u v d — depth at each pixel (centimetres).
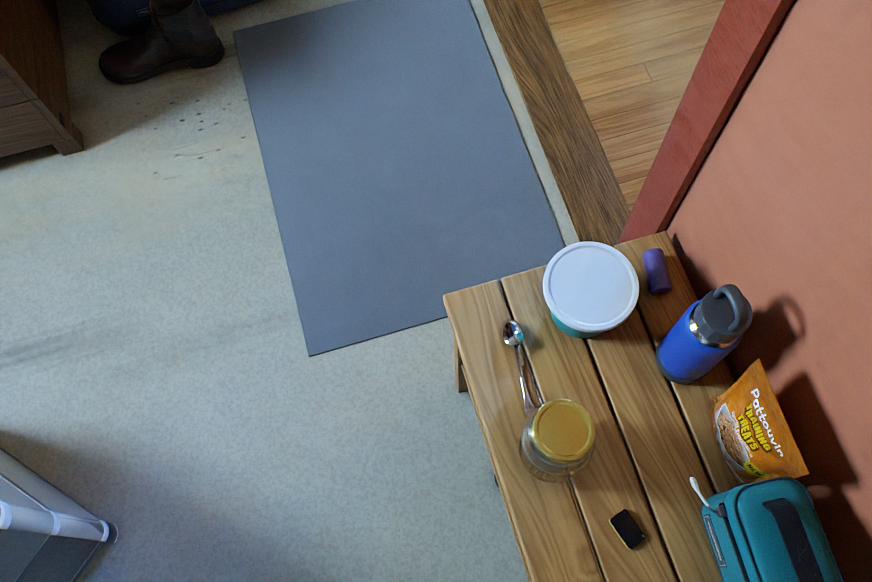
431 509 138.6
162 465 142.8
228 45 179.6
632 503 94.7
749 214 87.4
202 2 175.3
